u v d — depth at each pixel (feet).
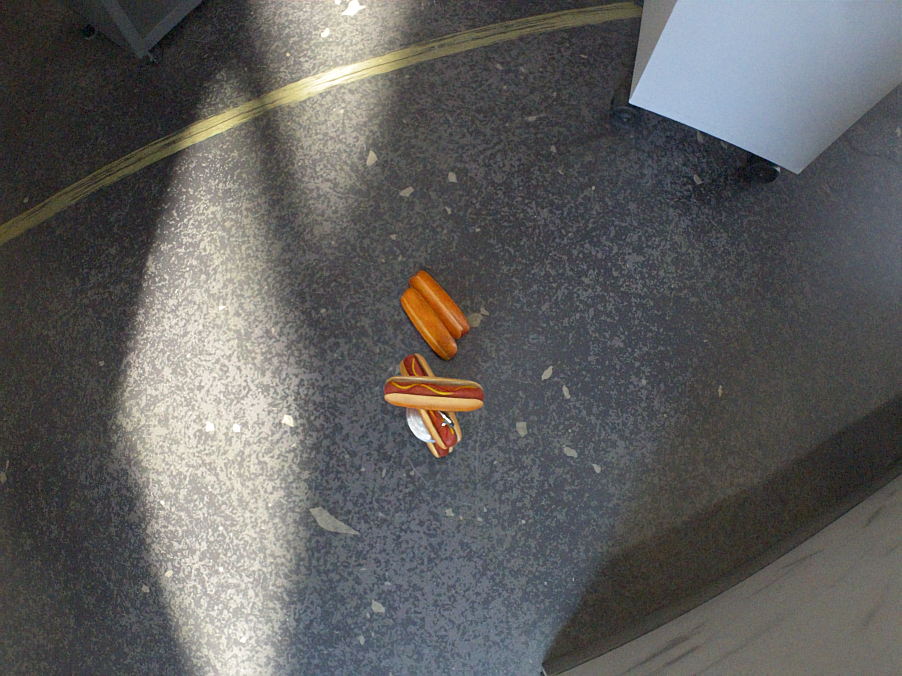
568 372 3.123
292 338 3.152
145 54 3.695
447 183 3.392
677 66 2.718
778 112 2.687
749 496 2.958
